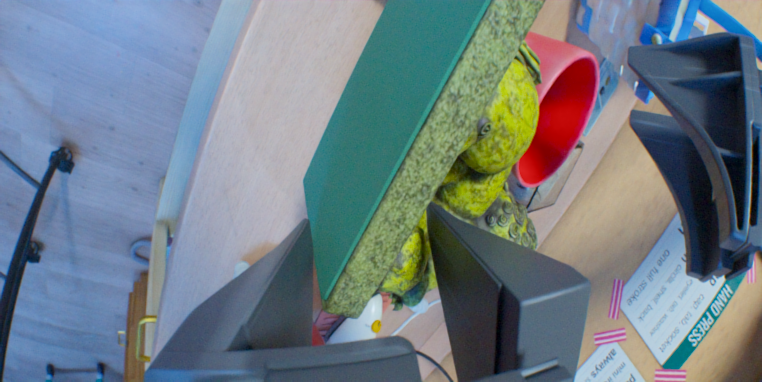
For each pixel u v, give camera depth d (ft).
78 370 3.773
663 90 0.428
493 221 0.533
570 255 1.562
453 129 0.301
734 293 0.861
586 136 1.559
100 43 2.092
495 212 0.539
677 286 1.100
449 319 0.358
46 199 2.351
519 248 0.260
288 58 0.609
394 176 0.313
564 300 0.193
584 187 1.569
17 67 1.535
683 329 1.033
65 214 2.603
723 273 0.387
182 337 0.185
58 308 3.035
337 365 0.167
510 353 0.208
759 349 0.682
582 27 0.940
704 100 0.363
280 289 0.282
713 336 0.907
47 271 2.700
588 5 0.867
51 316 2.996
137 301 3.346
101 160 2.646
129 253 3.427
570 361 0.207
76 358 3.634
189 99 2.345
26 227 1.497
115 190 2.916
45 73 1.810
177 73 2.729
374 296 1.249
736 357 0.781
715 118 0.343
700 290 1.004
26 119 1.830
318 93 0.691
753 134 0.266
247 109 0.623
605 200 1.468
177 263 0.730
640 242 1.291
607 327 1.334
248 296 0.236
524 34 0.276
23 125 1.825
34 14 1.464
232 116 0.613
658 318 1.143
